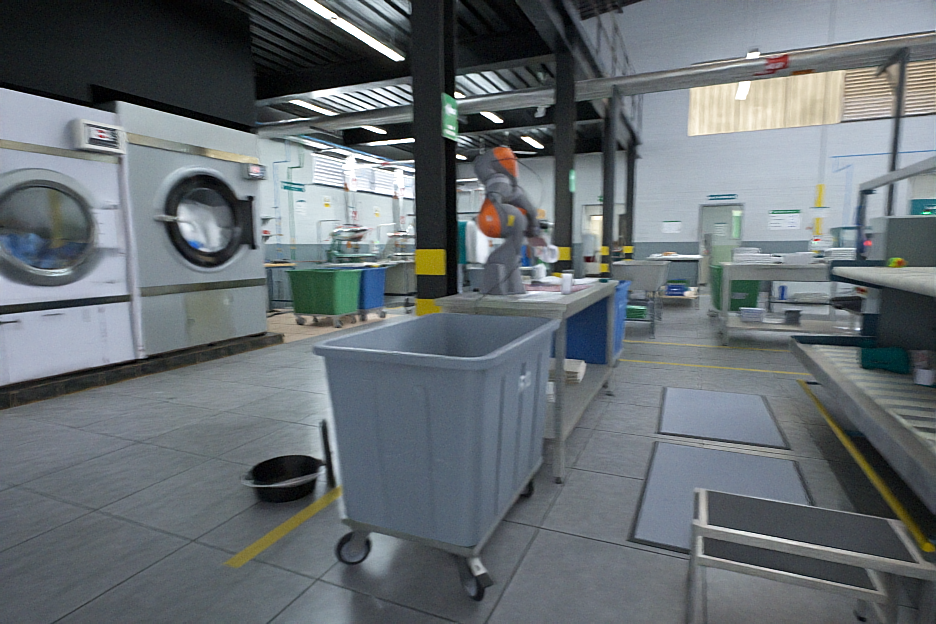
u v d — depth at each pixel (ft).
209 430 10.436
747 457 8.826
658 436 9.912
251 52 18.304
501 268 8.179
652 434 10.019
